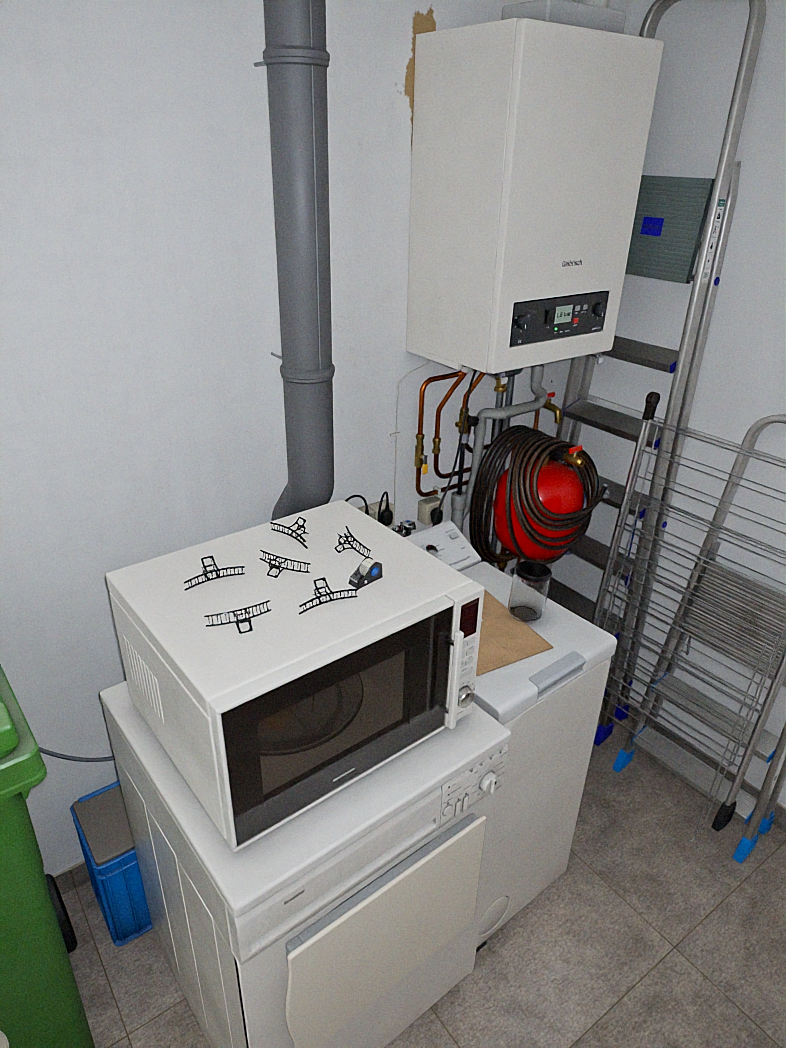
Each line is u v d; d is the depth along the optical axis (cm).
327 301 147.1
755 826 205.2
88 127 128.7
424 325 182.1
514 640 161.5
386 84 158.7
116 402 151.4
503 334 163.7
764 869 206.9
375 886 127.4
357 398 188.5
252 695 99.5
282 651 108.0
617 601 250.4
